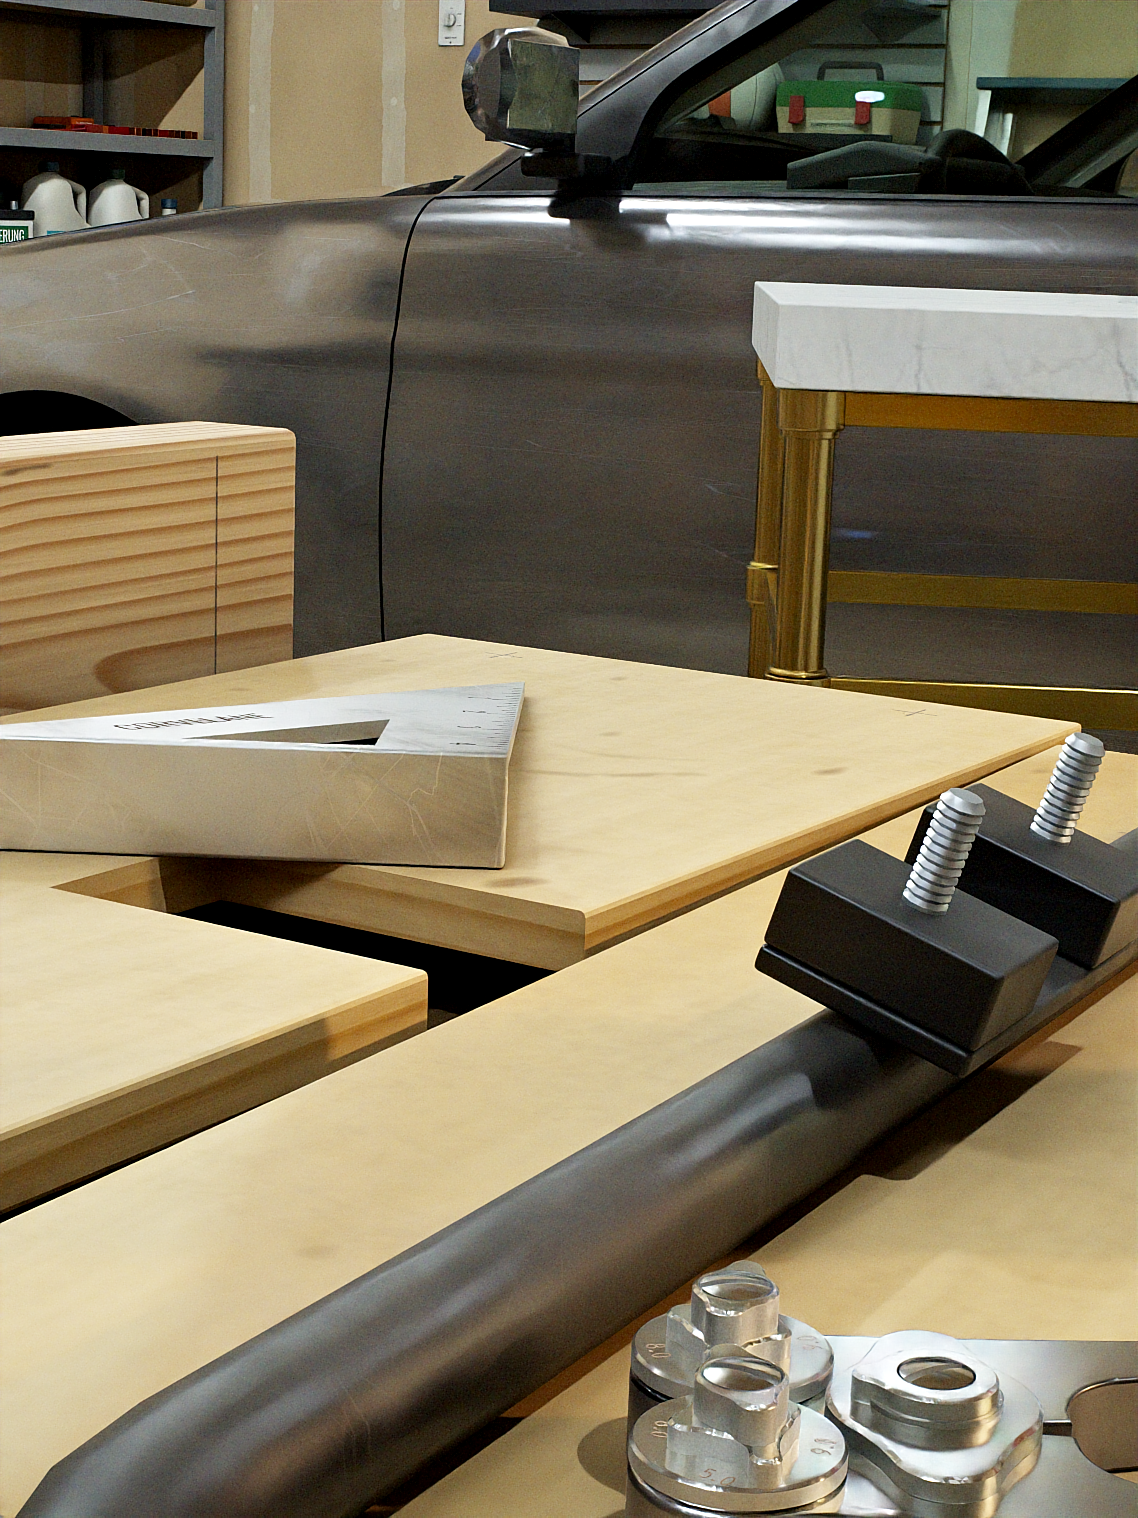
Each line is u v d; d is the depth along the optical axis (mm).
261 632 740
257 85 6364
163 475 694
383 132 6198
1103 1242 318
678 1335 255
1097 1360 260
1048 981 361
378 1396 237
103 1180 327
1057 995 358
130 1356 277
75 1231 310
